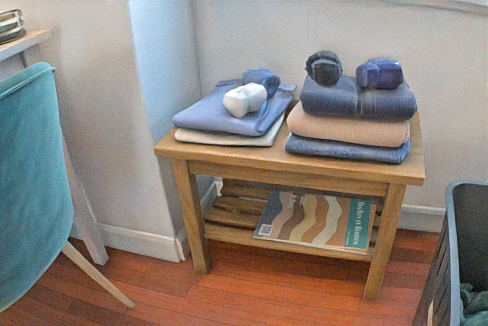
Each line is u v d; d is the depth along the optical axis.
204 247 1.103
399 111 0.739
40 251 0.644
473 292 0.830
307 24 0.999
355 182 0.840
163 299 1.075
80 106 0.972
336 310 1.014
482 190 0.747
